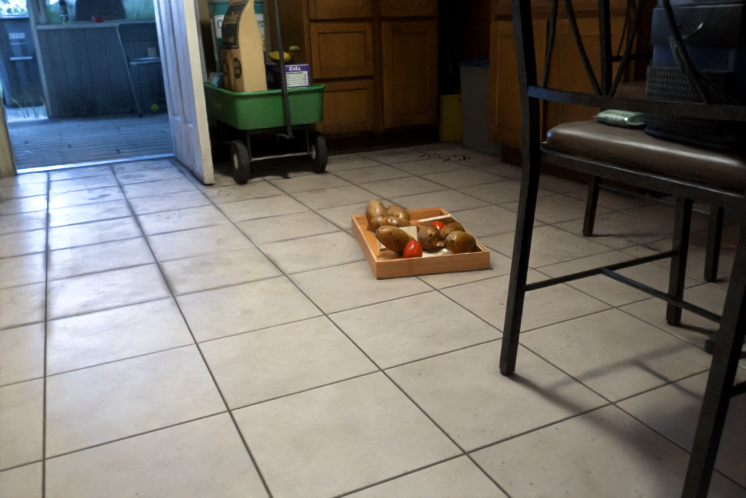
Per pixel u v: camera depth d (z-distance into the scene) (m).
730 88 0.825
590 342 1.382
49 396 1.254
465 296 1.642
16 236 2.301
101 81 5.859
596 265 1.813
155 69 6.023
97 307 1.663
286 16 3.419
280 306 1.626
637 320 1.474
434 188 2.741
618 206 2.374
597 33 2.381
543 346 1.373
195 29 2.735
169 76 3.358
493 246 2.001
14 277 1.899
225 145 3.660
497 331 1.449
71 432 1.136
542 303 1.583
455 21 4.001
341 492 0.964
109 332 1.519
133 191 2.905
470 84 3.971
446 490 0.959
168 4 3.008
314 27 3.206
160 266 1.941
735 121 0.821
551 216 2.285
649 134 0.988
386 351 1.379
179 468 1.031
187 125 3.098
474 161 3.249
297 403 1.199
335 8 3.232
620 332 1.421
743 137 0.825
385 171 3.102
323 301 1.646
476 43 3.843
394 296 1.659
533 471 0.992
